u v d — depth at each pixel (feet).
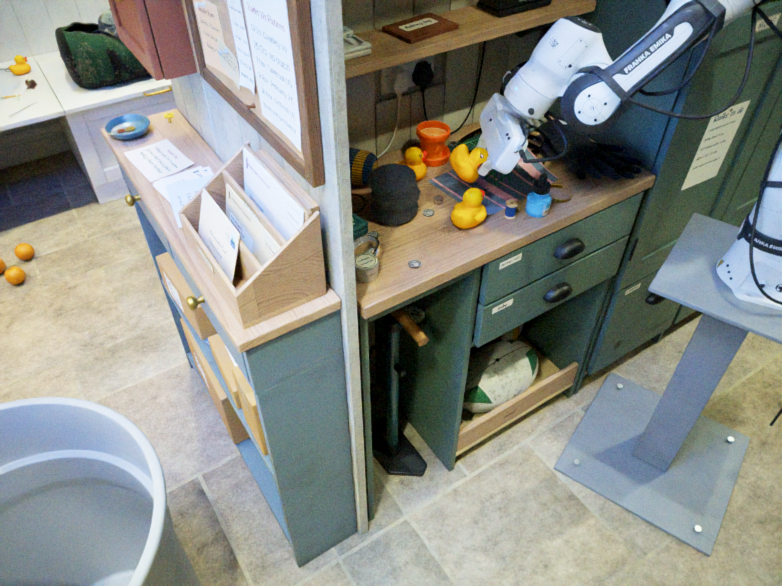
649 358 6.995
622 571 5.258
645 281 5.723
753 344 7.146
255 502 5.728
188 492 5.803
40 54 9.375
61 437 3.958
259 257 3.447
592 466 5.947
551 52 3.505
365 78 4.350
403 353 5.788
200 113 4.585
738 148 5.213
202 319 5.226
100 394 6.644
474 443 5.881
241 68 3.275
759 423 6.351
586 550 5.391
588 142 4.674
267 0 2.669
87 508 4.495
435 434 5.881
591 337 5.958
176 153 4.628
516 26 4.192
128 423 3.624
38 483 4.137
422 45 3.884
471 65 4.831
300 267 3.259
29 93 8.407
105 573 5.141
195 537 5.485
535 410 6.477
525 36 4.872
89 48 8.033
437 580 5.207
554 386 6.166
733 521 5.581
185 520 5.601
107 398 6.605
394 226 4.180
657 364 6.930
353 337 3.712
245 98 3.429
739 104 4.761
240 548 5.412
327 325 3.582
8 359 7.009
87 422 3.813
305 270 3.293
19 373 6.859
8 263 8.238
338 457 4.546
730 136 4.995
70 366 6.933
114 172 9.013
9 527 4.237
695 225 4.882
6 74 8.855
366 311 3.634
